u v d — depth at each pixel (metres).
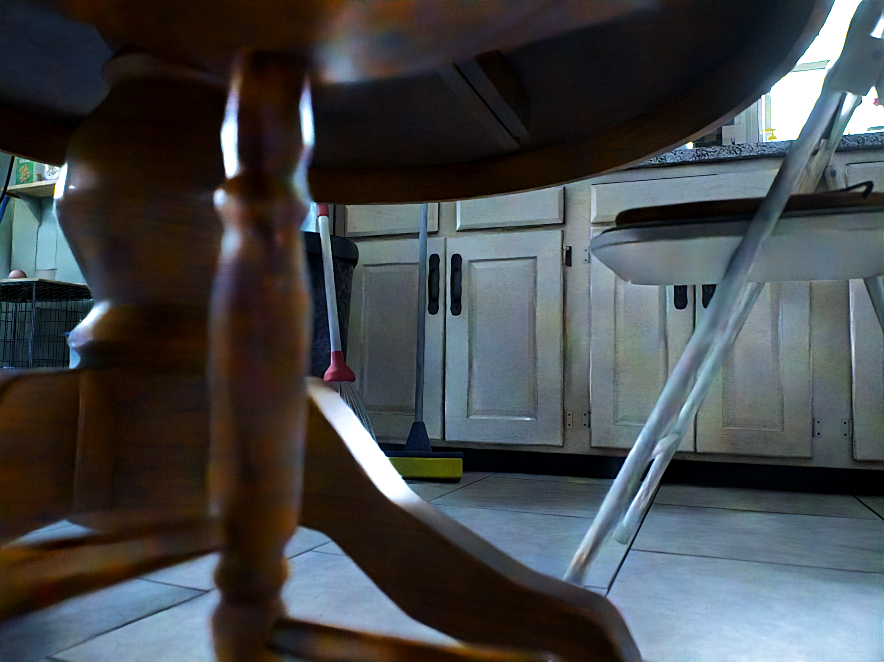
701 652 0.681
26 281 2.743
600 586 0.902
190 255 0.630
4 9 0.689
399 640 0.286
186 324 0.632
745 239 0.700
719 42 0.914
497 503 1.503
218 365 0.305
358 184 1.507
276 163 0.304
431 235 2.099
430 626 0.541
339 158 1.442
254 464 0.304
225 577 0.311
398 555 0.554
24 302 3.589
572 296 1.924
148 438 0.603
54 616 0.744
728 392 1.742
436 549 0.543
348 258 1.821
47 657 0.638
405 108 1.167
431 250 2.072
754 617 0.786
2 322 3.681
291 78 0.305
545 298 1.931
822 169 1.038
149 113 0.619
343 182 1.508
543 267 1.940
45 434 0.536
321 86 1.083
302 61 0.311
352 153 1.408
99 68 0.825
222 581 0.310
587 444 1.879
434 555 0.543
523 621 0.513
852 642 0.709
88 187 0.604
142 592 0.837
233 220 0.306
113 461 0.598
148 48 0.302
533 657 0.258
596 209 1.897
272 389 0.304
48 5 0.266
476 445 1.997
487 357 1.983
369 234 2.157
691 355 0.711
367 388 2.119
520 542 1.143
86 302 3.454
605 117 1.188
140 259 0.618
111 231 0.610
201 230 0.626
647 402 1.810
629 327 1.841
